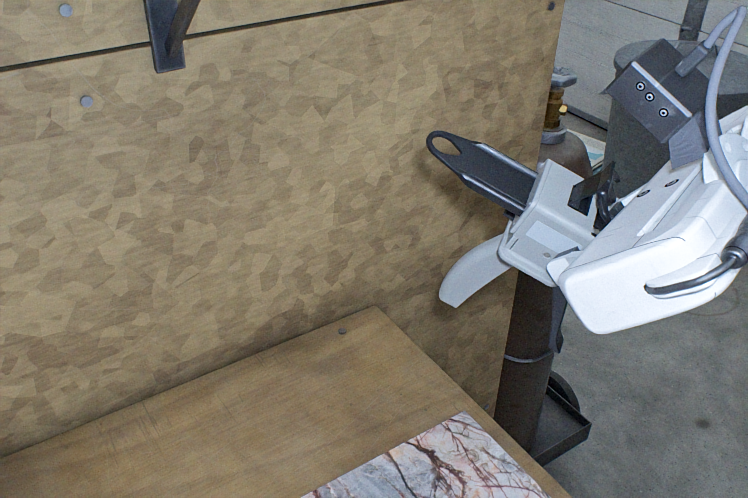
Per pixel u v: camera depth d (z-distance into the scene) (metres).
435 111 0.689
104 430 0.623
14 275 0.531
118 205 0.550
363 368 0.692
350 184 0.674
